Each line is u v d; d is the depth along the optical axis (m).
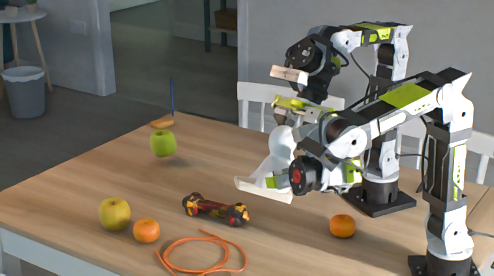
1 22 4.613
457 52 3.527
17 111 4.514
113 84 4.993
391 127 1.301
